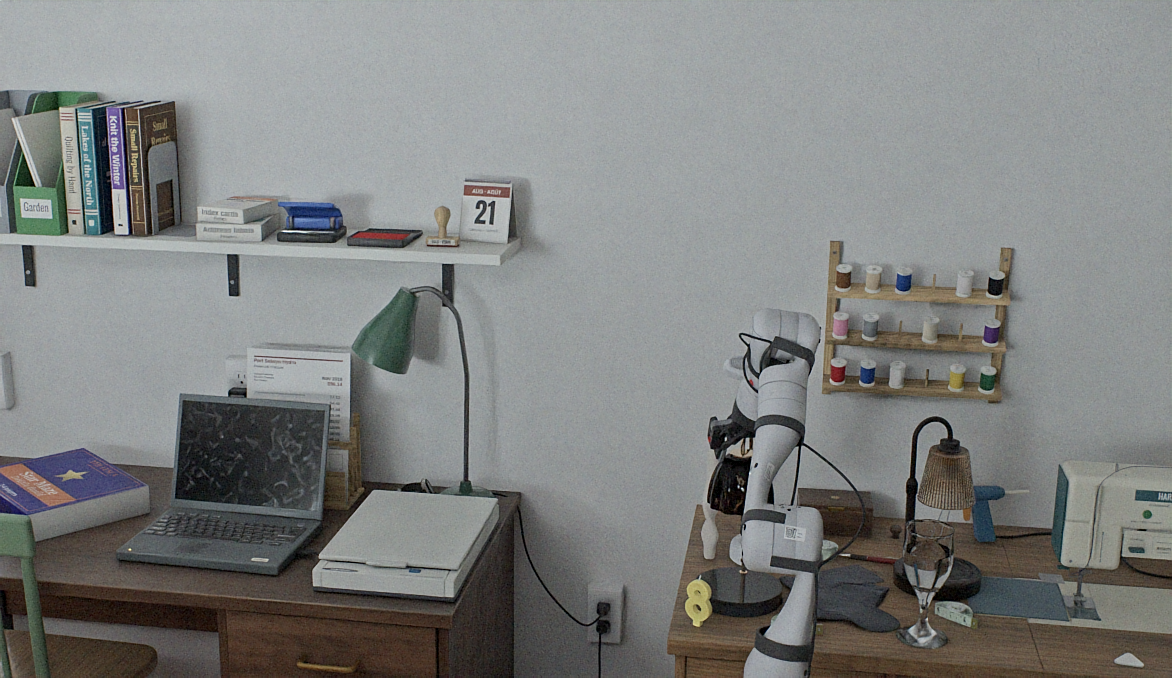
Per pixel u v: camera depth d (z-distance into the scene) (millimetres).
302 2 2800
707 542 2630
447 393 2946
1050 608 2449
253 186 2908
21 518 2415
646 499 2930
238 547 2616
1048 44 2591
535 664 3062
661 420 2884
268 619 2479
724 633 2348
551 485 2957
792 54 2670
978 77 2625
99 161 2772
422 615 2414
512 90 2773
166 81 2885
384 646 2454
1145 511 2367
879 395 2798
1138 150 2609
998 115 2635
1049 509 2796
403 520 2660
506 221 2749
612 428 2905
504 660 2946
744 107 2708
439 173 2837
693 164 2749
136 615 3134
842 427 2825
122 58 2889
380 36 2791
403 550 2525
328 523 2789
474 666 2658
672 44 2702
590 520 2961
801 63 2671
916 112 2658
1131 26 2560
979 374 2755
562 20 2725
